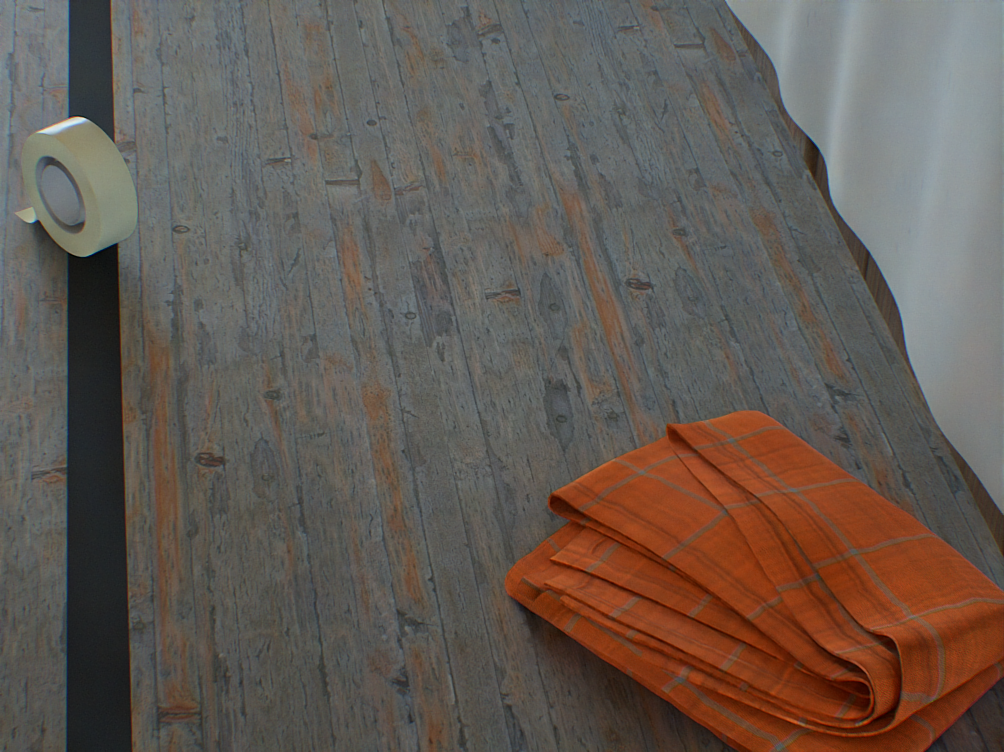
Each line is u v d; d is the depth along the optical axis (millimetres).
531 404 869
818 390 883
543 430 856
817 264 956
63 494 815
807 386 885
